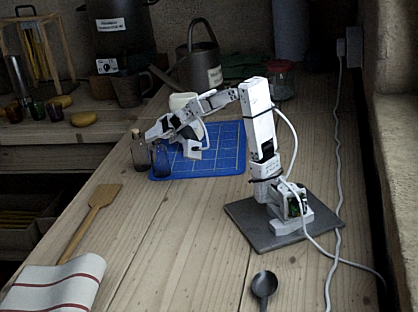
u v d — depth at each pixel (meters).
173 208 1.071
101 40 1.806
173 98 1.214
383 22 1.002
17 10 1.891
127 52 1.765
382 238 0.979
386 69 1.040
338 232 0.928
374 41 1.151
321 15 1.908
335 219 0.957
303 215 0.897
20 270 0.945
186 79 1.542
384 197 0.814
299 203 0.891
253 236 0.939
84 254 0.873
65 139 1.659
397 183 0.758
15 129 1.728
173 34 2.039
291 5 1.744
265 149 0.939
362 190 1.050
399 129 0.913
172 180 1.182
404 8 0.982
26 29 2.064
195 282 0.861
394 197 0.729
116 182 1.198
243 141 1.303
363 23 1.292
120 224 1.041
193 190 1.126
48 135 1.664
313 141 1.267
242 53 1.993
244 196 1.081
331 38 1.936
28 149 1.750
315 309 0.777
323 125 1.341
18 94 1.770
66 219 1.081
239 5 1.945
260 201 0.987
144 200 1.113
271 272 0.845
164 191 1.137
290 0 1.736
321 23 1.922
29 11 2.092
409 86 1.049
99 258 0.874
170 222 1.027
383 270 1.075
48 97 1.946
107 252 0.963
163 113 1.540
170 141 1.157
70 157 1.734
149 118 1.527
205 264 0.900
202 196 1.100
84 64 2.176
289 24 1.774
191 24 1.506
